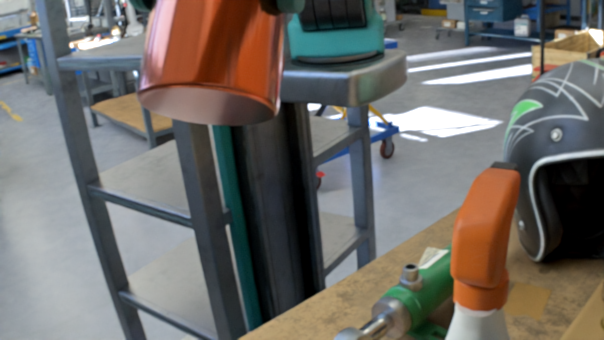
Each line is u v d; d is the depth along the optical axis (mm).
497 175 299
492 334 291
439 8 10510
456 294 299
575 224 734
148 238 2694
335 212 2776
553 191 743
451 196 2804
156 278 1133
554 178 744
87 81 4774
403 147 3570
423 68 5855
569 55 3284
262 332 595
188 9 282
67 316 2077
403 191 2927
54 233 2837
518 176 306
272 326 604
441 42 7421
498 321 297
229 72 279
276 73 306
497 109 4181
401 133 3843
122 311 1114
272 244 883
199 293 1067
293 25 736
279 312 930
